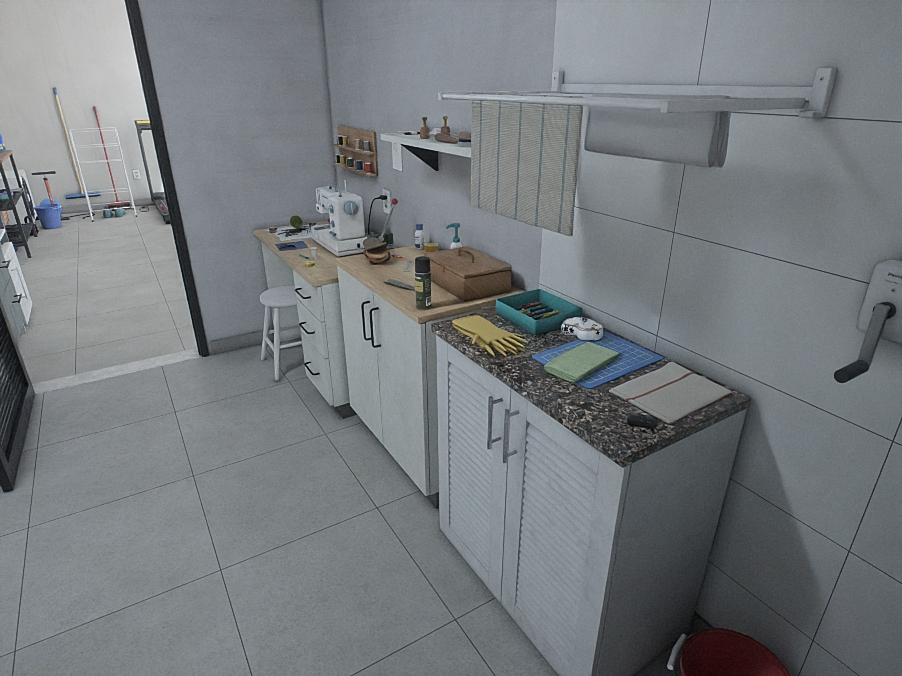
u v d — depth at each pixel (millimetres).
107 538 2076
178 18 2776
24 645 1675
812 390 1236
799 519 1329
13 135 6636
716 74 1264
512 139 1385
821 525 1285
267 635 1714
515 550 1651
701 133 1097
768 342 1300
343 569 1948
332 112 3307
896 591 1172
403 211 2788
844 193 1095
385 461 2502
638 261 1580
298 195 3408
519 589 1690
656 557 1397
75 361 3390
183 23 2795
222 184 3159
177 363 3366
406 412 2135
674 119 1144
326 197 2828
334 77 3165
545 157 1298
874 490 1168
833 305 1159
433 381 1969
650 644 1580
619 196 1586
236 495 2296
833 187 1109
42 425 2758
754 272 1292
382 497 2286
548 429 1372
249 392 3053
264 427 2746
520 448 1502
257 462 2494
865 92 1027
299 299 2792
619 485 1193
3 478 2279
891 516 1150
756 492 1415
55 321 3955
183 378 3196
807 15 1079
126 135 7241
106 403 2948
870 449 1157
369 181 3065
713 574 1594
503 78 1905
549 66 1707
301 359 3413
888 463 1133
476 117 1491
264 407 2914
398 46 2469
